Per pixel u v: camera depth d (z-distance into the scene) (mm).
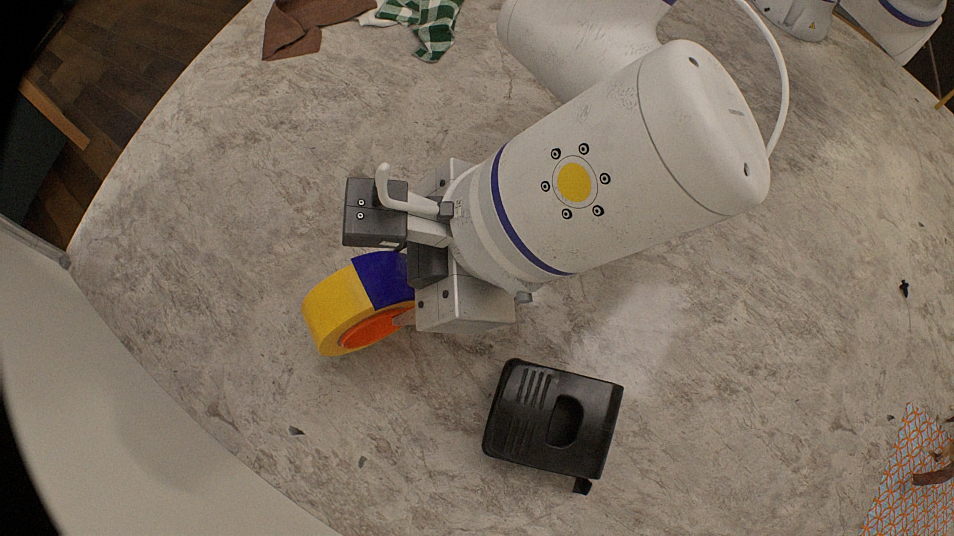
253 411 509
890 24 515
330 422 512
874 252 608
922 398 535
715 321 566
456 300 340
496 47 684
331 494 485
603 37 335
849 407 532
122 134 1473
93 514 183
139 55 1622
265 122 633
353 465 498
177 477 332
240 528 333
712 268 587
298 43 683
